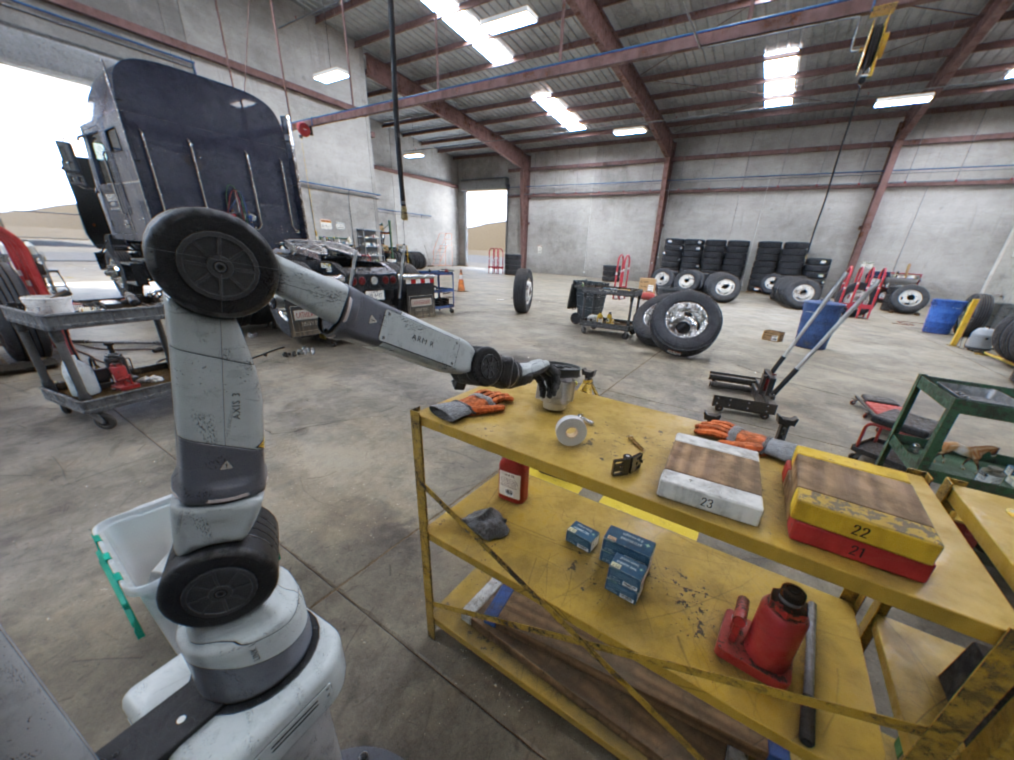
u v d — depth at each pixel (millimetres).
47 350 3956
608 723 1060
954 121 14553
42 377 2771
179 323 355
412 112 19628
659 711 1077
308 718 540
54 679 1220
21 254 3763
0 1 7896
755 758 984
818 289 12292
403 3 11563
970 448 1815
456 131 21771
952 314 8913
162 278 329
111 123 5613
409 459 2579
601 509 1359
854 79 13231
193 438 393
